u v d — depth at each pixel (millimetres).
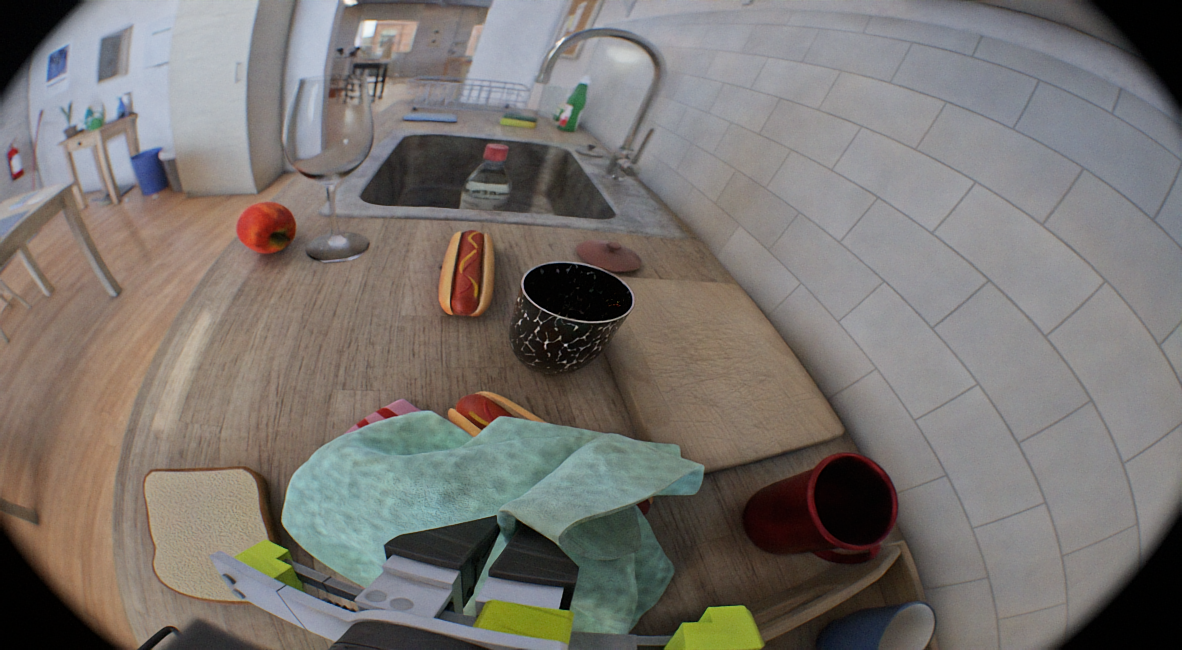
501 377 292
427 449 209
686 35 557
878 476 202
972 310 219
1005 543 123
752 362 352
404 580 78
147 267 1145
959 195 219
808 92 348
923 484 228
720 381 321
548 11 1603
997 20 91
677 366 324
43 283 653
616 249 447
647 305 384
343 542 147
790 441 281
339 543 148
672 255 518
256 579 56
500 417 224
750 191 474
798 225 403
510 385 288
